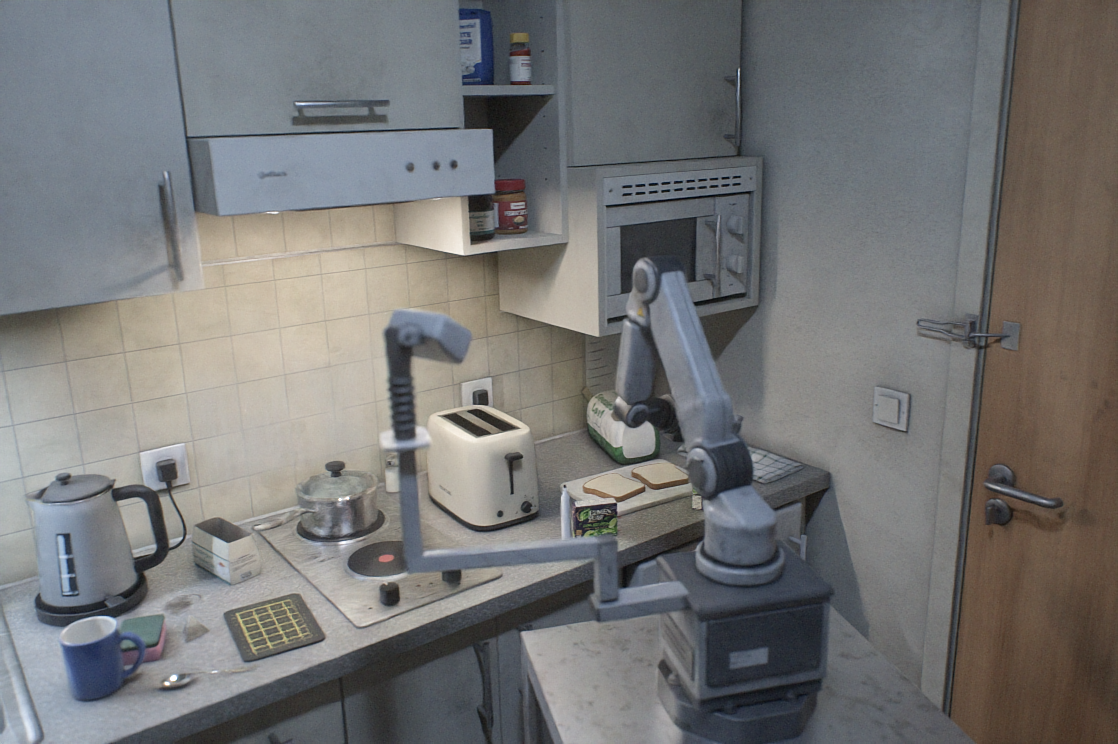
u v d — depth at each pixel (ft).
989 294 5.823
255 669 4.728
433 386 7.151
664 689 4.505
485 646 5.355
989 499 6.072
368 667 5.074
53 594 5.175
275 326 6.315
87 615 5.171
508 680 5.699
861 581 7.036
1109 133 5.107
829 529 7.197
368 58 5.305
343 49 5.209
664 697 4.516
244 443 6.349
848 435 6.891
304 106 5.001
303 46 5.075
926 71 5.894
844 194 6.547
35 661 4.849
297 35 5.044
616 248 6.400
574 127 6.247
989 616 6.224
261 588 5.544
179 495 6.155
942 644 6.502
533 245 6.319
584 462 7.401
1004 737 6.295
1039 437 5.729
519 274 7.067
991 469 6.000
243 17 4.861
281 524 5.771
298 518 6.454
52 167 4.480
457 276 7.084
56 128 4.458
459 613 5.239
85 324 5.612
